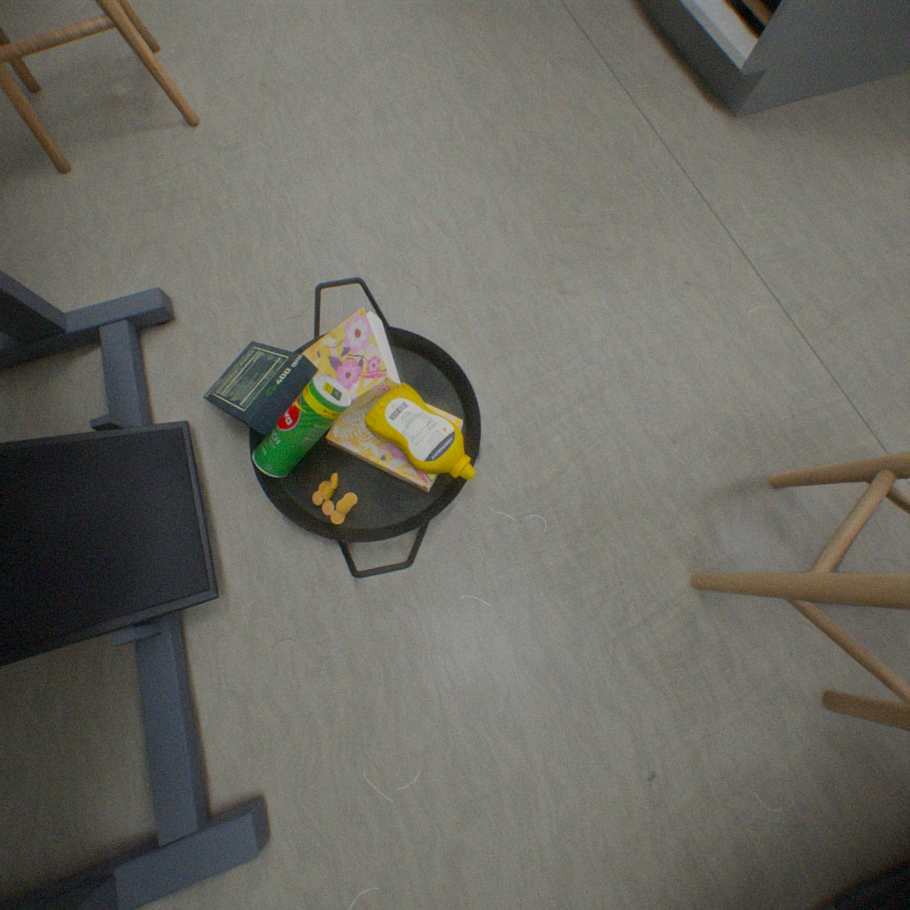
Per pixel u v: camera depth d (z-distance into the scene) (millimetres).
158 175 895
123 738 572
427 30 1045
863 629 614
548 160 907
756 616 620
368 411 682
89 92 976
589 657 603
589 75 993
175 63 1008
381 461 663
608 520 664
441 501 658
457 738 572
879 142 923
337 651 606
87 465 584
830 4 765
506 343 765
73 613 513
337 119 947
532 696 587
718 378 742
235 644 609
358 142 925
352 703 585
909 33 891
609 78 989
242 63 1007
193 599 570
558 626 616
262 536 657
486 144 922
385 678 595
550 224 852
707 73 972
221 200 873
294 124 942
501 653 605
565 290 801
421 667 599
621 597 628
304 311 787
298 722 578
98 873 490
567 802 549
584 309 788
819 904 516
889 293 798
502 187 883
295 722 578
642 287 803
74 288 804
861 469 532
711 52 948
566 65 1004
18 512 533
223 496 677
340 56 1015
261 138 929
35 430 713
